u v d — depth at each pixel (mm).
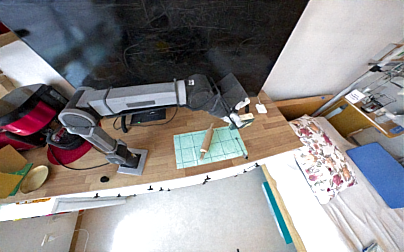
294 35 543
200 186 1342
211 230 1080
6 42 232
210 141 581
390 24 547
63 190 451
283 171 882
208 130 610
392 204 602
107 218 1108
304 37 559
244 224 1105
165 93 217
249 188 1319
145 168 529
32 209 501
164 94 217
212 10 313
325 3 428
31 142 504
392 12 488
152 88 221
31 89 388
